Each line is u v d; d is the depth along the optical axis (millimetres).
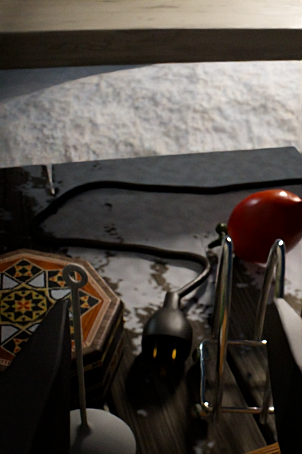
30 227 563
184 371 458
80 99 1285
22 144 1172
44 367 82
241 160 734
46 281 440
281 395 98
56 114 1241
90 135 1219
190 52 671
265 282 440
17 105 1272
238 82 1348
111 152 1218
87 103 1276
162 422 416
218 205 650
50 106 1263
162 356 460
